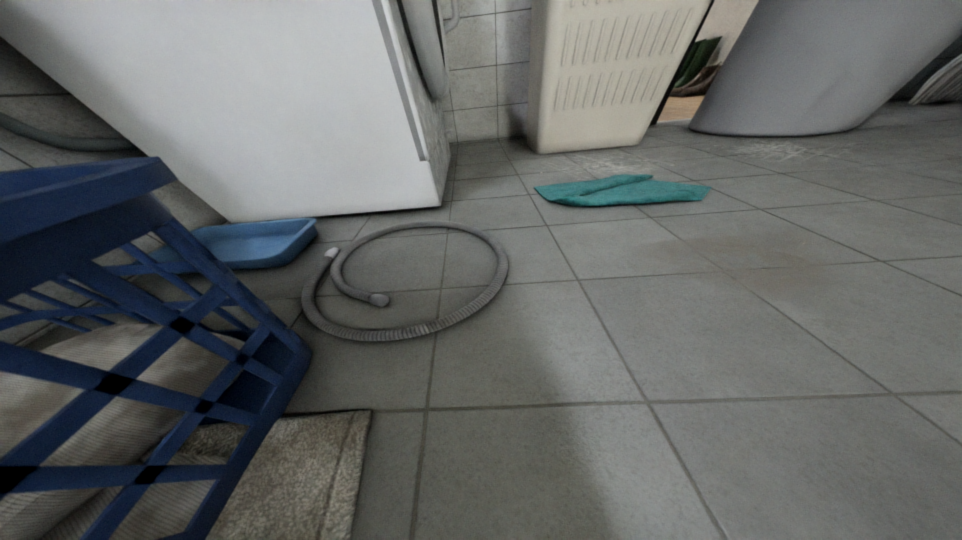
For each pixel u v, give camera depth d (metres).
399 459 0.194
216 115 0.397
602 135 0.836
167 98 0.377
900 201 0.427
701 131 0.915
